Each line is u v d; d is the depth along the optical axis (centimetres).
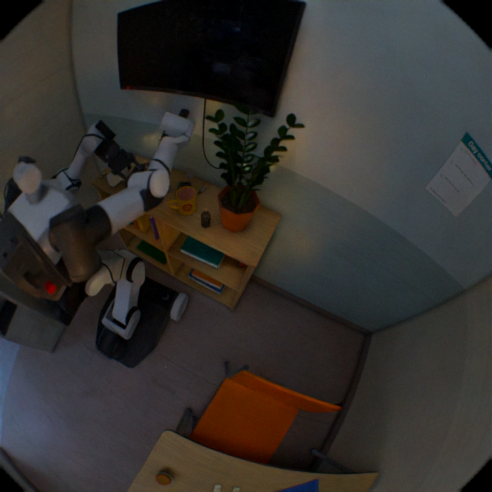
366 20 21.7
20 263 31.2
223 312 158.3
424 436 43.7
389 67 31.4
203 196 101.2
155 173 52.9
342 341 158.4
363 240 90.0
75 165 60.9
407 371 90.1
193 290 162.8
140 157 110.4
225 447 77.4
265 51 40.0
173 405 119.1
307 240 108.9
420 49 19.4
